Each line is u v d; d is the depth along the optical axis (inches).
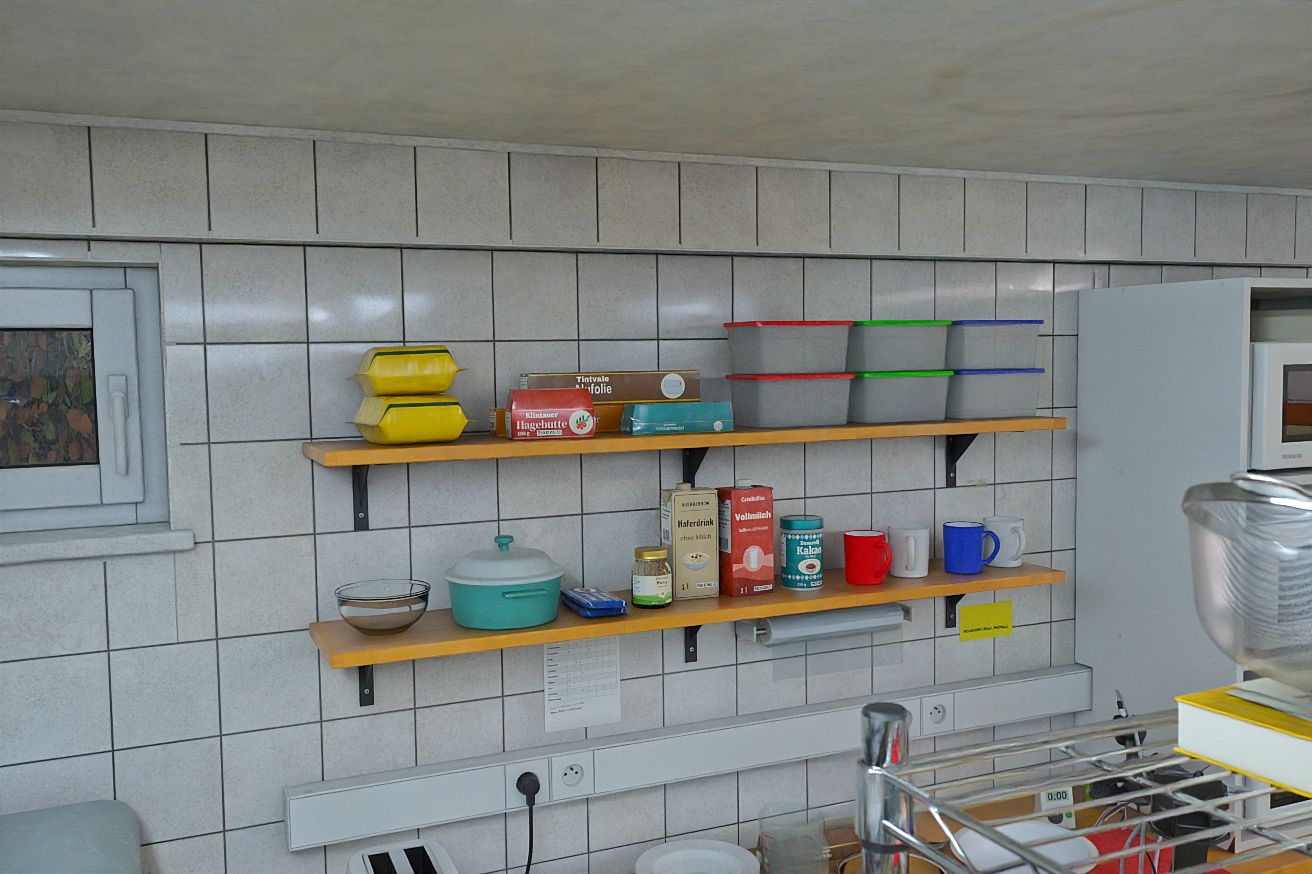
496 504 81.41
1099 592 100.58
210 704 74.52
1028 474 100.45
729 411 79.23
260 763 75.98
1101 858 20.45
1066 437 101.93
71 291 72.59
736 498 81.84
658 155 81.01
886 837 24.79
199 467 73.47
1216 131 77.52
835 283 91.54
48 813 66.77
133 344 74.16
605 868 86.41
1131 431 96.60
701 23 50.04
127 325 73.96
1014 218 94.31
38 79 58.53
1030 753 102.30
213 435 73.68
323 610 77.05
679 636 87.78
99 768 72.14
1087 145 81.85
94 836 63.40
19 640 69.99
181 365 72.70
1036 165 90.33
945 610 97.70
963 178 92.07
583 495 84.00
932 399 95.94
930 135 76.93
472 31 50.76
